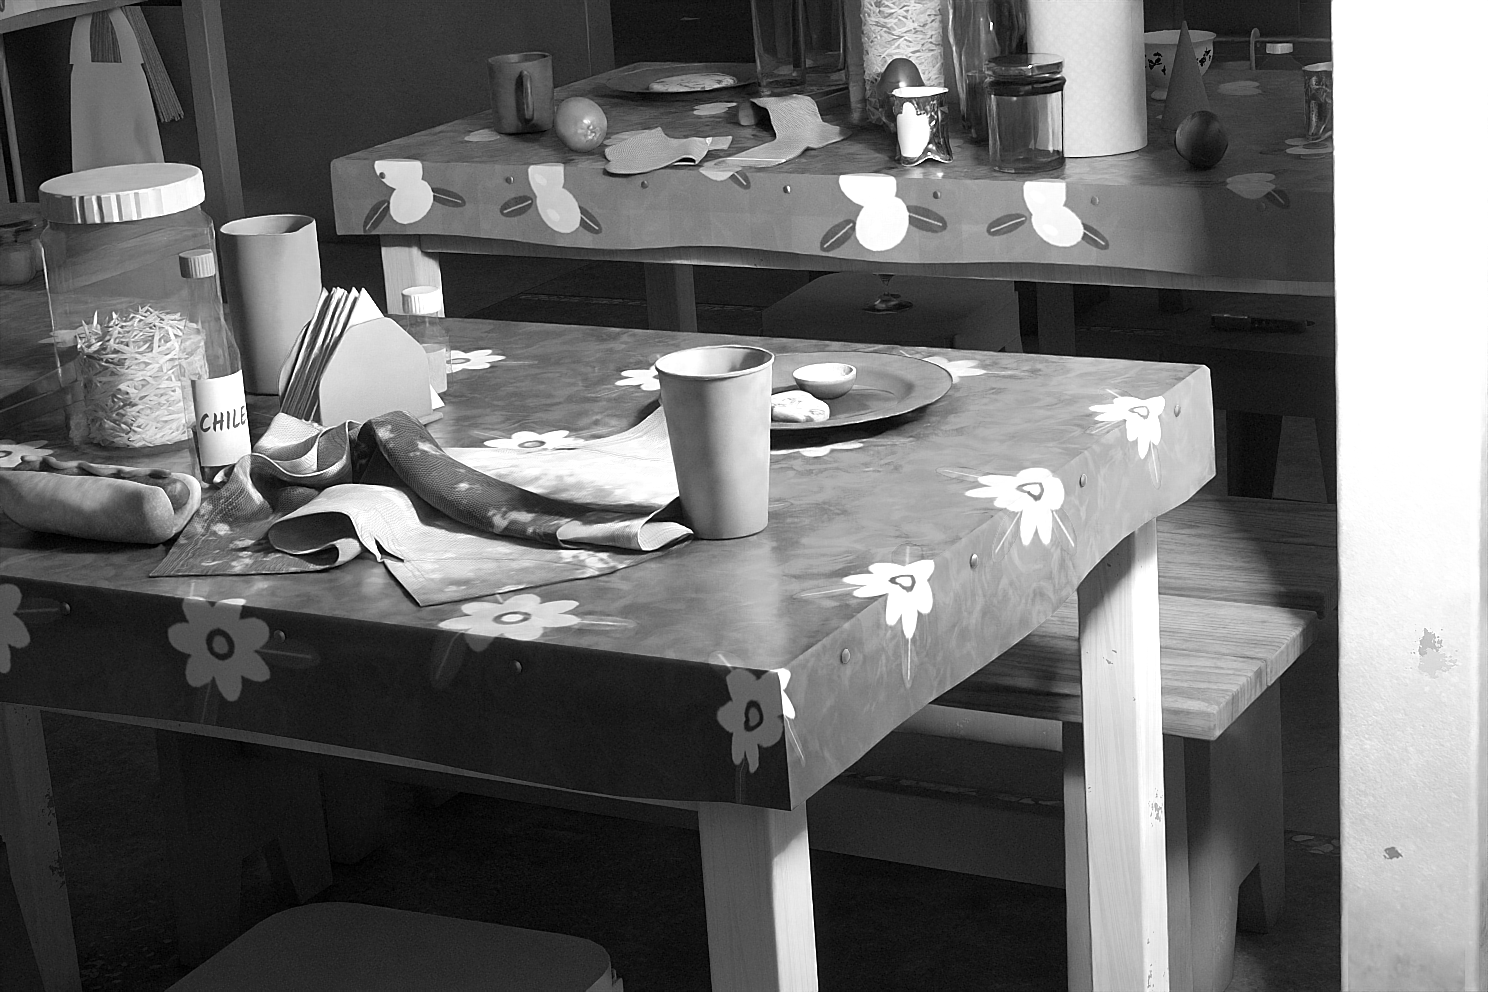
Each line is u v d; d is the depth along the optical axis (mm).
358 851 3291
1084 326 5457
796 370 2216
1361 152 2297
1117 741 2278
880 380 2227
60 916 2964
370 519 1923
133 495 1952
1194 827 2775
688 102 3617
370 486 1981
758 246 3149
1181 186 2906
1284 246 2862
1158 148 3104
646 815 2831
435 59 6409
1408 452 2349
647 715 1703
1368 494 2376
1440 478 2342
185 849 3016
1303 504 2873
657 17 10087
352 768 3003
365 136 6560
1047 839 2616
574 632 1745
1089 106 3070
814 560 1845
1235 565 2708
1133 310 5541
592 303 5912
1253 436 3798
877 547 1862
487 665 1752
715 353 1927
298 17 6555
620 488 2019
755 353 1914
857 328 3728
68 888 3274
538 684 1737
